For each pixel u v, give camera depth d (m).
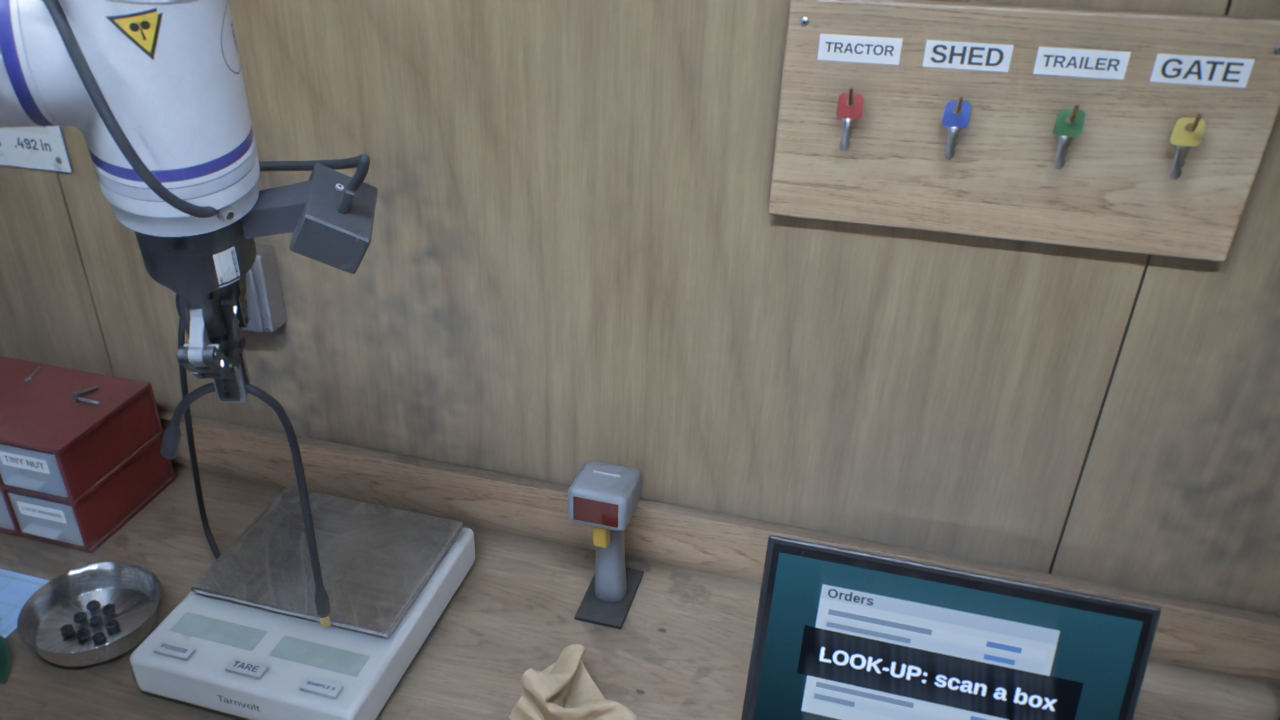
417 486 1.334
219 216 0.659
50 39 0.562
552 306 1.158
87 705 1.082
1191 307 0.949
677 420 1.184
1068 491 1.080
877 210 0.974
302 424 1.369
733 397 1.146
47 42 0.562
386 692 1.063
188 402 0.813
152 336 1.371
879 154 0.947
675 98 0.996
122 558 1.287
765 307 1.079
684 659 1.136
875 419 1.106
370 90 1.091
